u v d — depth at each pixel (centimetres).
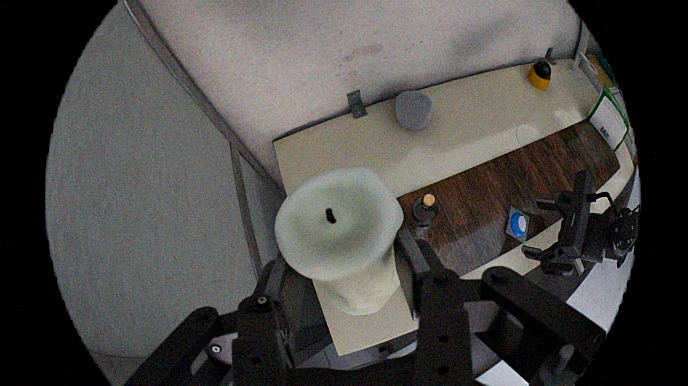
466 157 49.4
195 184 30.3
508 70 56.1
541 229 41.7
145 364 5.3
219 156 40.8
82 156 12.3
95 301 10.2
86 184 12.5
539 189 44.3
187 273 22.4
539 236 41.7
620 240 19.3
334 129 55.8
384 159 51.7
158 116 25.2
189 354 6.2
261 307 8.0
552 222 41.6
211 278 26.3
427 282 8.1
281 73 43.7
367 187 10.3
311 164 53.6
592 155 44.3
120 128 17.9
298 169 53.6
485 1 38.1
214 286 26.2
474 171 47.8
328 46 41.7
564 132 47.5
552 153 46.4
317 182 10.8
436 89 56.2
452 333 5.3
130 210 17.3
